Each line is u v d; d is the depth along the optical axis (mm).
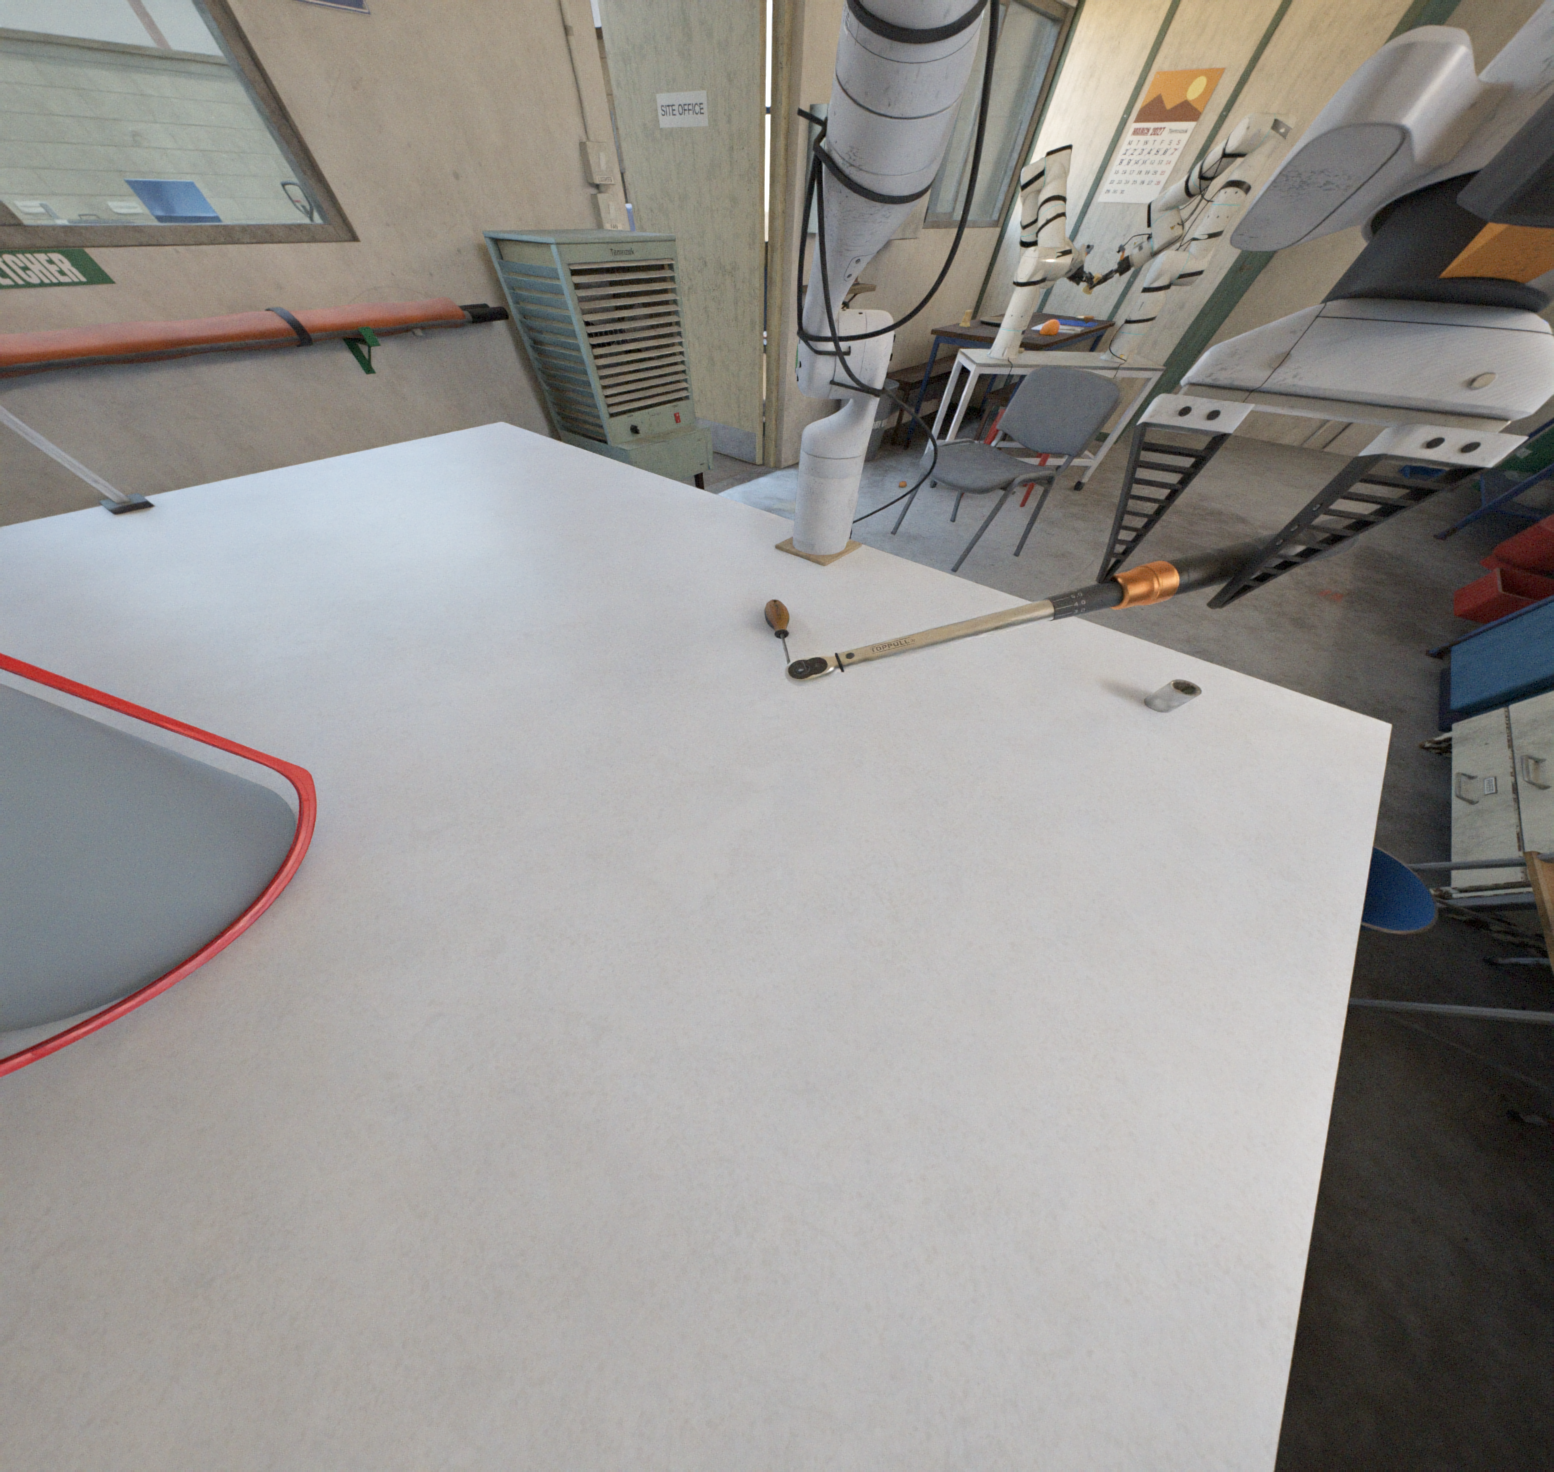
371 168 1151
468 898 386
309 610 637
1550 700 1267
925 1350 240
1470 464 177
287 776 393
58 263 961
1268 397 188
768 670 578
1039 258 1964
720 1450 219
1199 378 189
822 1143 291
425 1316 243
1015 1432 224
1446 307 156
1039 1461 219
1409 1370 711
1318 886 409
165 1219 264
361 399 1412
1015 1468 218
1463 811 1227
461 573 706
